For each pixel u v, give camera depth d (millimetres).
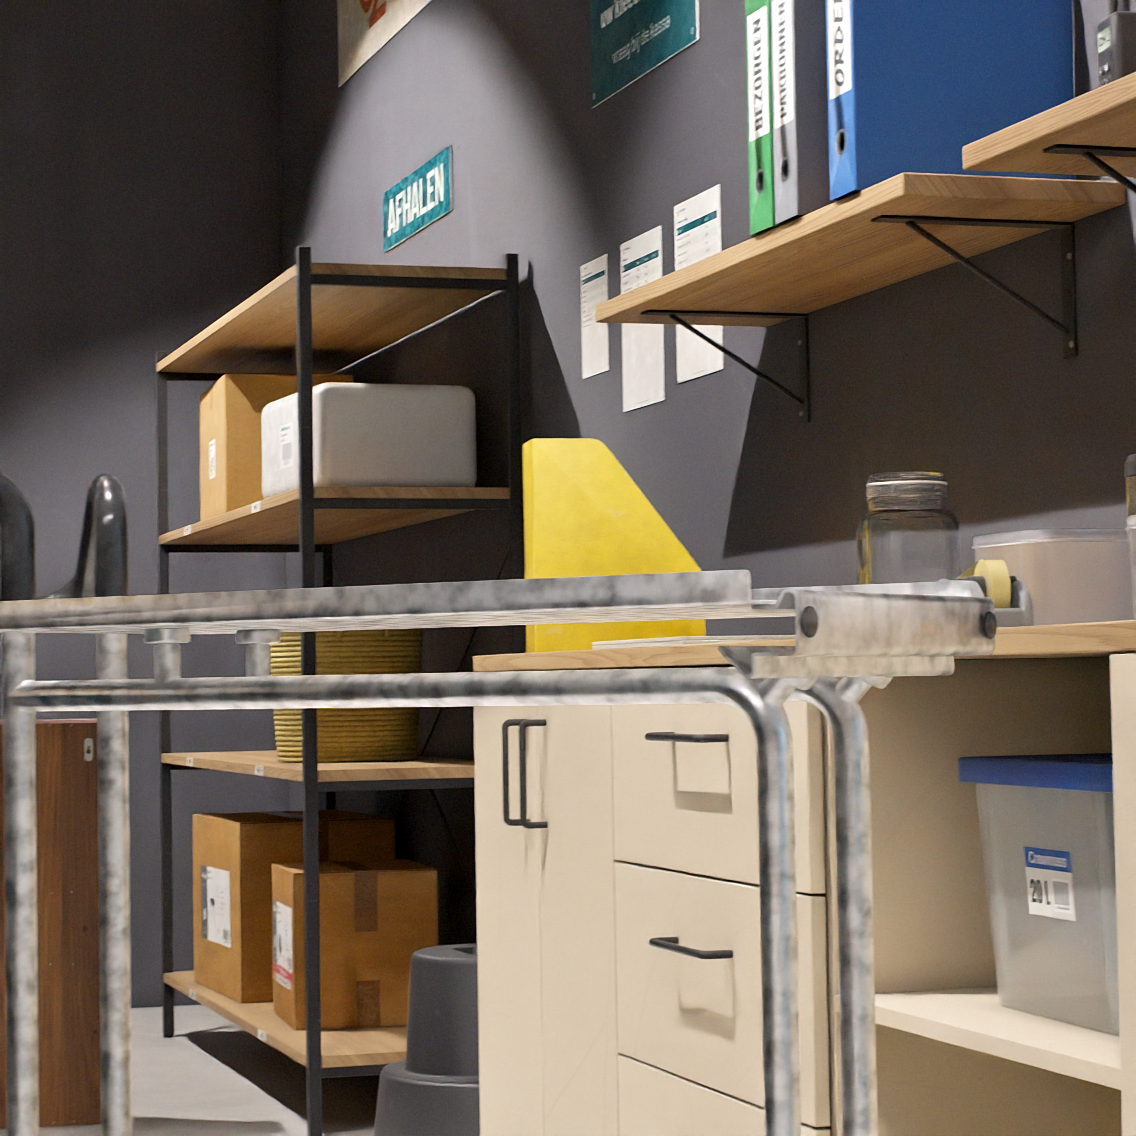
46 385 7452
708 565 4460
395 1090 4634
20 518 2306
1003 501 3458
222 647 7564
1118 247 3177
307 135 7338
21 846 2295
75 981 5458
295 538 6678
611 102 4921
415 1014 4684
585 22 5062
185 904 7501
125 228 7536
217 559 7571
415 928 5673
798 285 3767
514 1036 3940
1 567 2310
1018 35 3253
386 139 6508
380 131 6564
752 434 4273
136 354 7529
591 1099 3604
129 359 7523
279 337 6230
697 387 4506
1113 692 2279
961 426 3571
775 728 1897
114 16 7554
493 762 4039
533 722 3782
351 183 6853
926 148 3210
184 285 7578
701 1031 3211
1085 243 3253
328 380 6381
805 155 3353
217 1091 5878
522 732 3776
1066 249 3289
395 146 6425
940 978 2926
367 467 5453
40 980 5443
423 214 6157
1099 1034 2536
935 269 3644
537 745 3832
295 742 5746
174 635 2206
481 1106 4106
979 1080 2934
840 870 1991
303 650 5240
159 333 7551
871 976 1987
